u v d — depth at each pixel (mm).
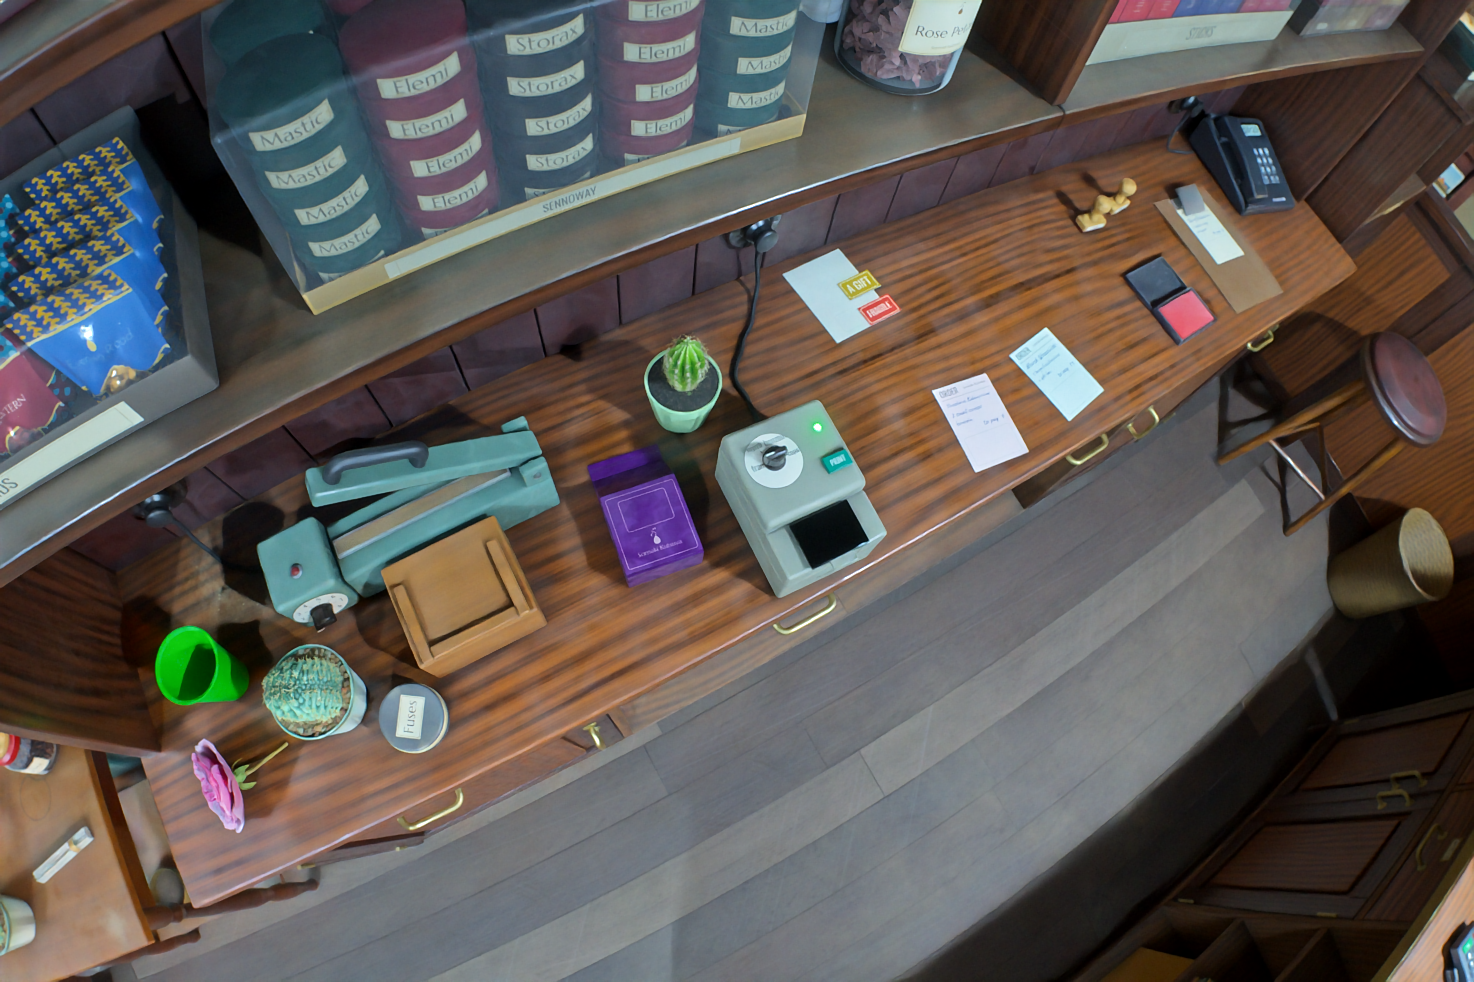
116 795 909
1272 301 1162
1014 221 1138
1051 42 546
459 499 810
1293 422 1800
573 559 872
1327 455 2088
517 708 805
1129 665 1835
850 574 900
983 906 1590
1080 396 1026
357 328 438
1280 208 1246
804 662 1761
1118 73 621
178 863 686
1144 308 1107
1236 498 2057
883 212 1068
